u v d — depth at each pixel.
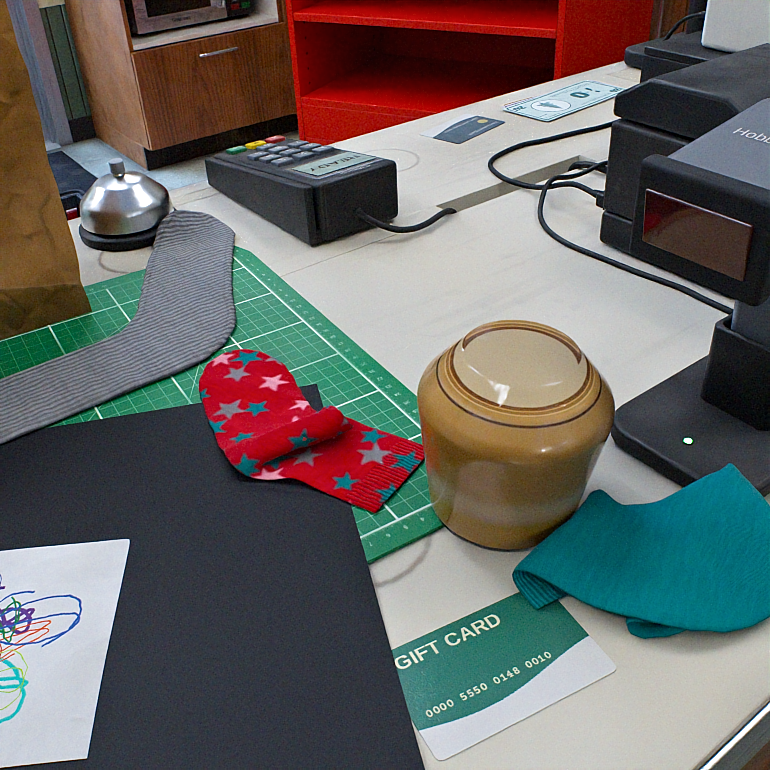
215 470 0.452
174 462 0.459
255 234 0.704
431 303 0.597
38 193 0.544
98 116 3.686
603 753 0.314
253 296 0.610
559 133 0.878
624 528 0.400
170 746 0.322
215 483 0.443
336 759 0.316
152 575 0.392
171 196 0.781
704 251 0.350
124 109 3.389
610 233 0.645
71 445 0.475
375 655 0.353
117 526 0.420
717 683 0.336
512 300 0.596
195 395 0.511
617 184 0.621
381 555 0.398
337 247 0.677
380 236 0.691
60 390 0.514
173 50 3.193
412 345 0.553
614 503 0.413
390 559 0.399
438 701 0.335
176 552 0.404
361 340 0.560
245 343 0.558
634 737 0.319
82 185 3.323
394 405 0.494
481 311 0.585
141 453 0.467
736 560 0.371
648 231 0.370
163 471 0.453
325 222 0.668
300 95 1.845
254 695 0.339
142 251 0.687
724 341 0.440
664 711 0.327
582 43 1.641
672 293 0.594
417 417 0.484
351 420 0.480
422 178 0.791
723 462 0.424
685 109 0.551
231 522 0.419
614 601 0.360
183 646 0.358
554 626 0.362
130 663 0.352
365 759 0.315
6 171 0.527
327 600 0.376
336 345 0.551
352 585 0.383
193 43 3.228
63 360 0.542
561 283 0.613
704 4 1.026
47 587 0.388
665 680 0.339
